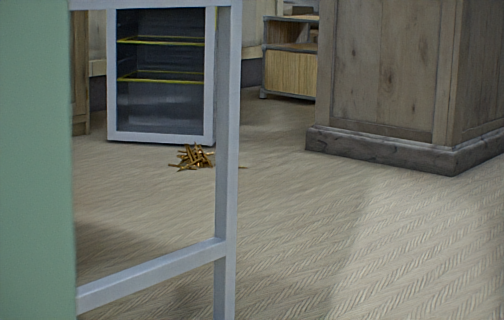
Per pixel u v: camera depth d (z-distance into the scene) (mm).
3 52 369
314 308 1812
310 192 2793
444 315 1786
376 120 3275
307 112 4430
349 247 2233
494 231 2407
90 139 3553
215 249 1586
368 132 3294
